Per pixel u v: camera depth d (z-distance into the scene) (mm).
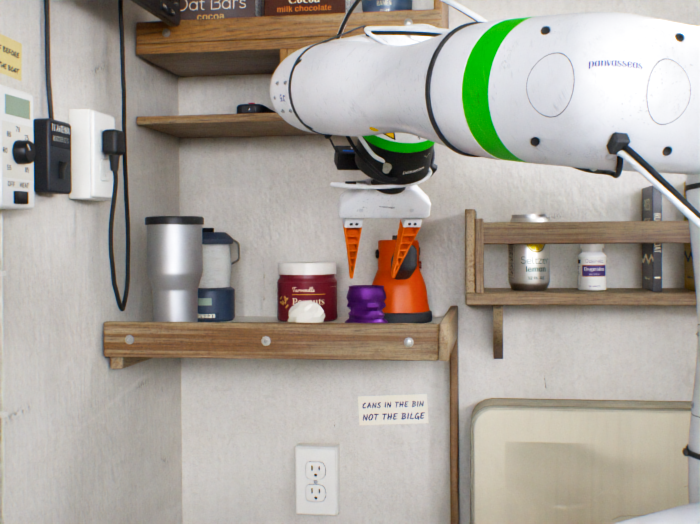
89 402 1293
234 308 1570
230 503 1658
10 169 1036
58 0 1207
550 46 712
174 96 1642
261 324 1293
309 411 1635
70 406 1235
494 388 1587
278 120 1422
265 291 1644
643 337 1550
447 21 1546
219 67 1570
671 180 1540
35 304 1143
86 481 1282
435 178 1597
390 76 898
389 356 1267
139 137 1480
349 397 1624
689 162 754
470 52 788
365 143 1172
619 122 682
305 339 1284
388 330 1267
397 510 1614
